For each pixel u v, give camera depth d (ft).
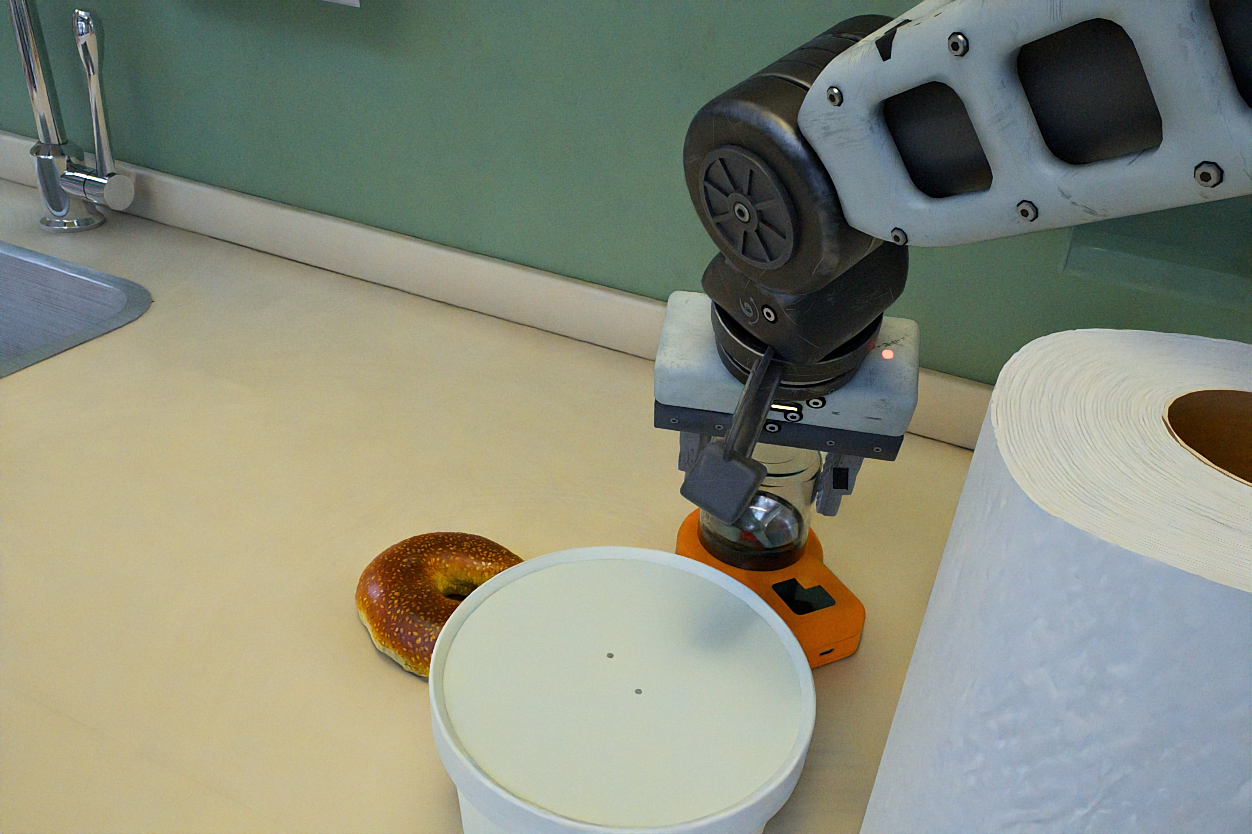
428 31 2.518
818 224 1.002
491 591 1.421
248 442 2.164
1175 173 0.691
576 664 1.319
